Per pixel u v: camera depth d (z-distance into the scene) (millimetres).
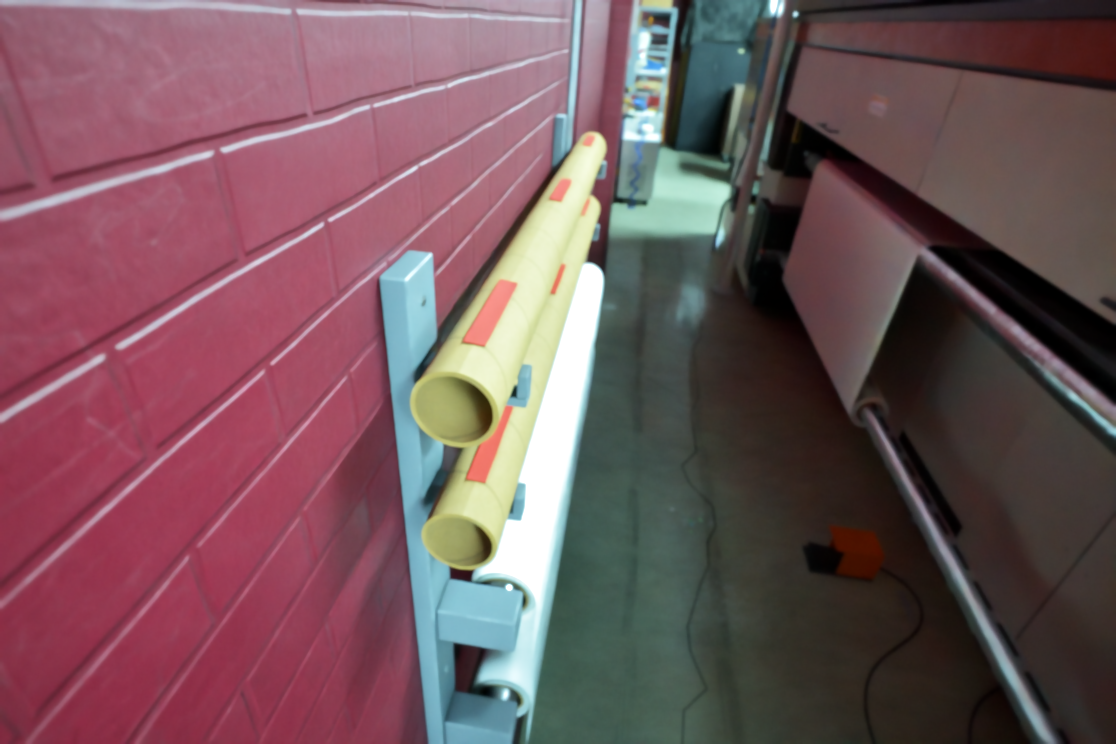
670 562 2083
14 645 249
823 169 2878
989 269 1651
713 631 1855
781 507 2359
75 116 245
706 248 5073
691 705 1649
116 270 275
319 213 447
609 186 3421
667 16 8418
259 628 439
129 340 287
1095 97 1058
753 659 1781
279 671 478
